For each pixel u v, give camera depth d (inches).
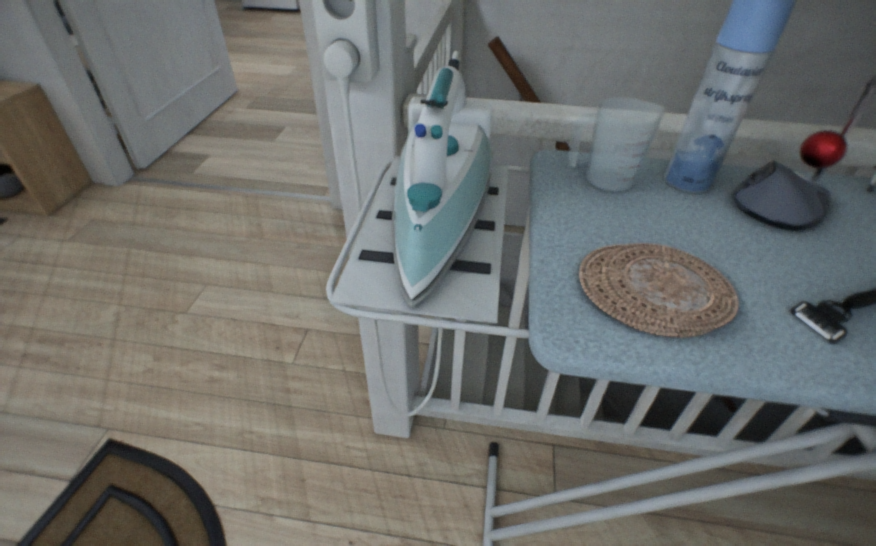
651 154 68.35
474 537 43.52
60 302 64.57
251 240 75.58
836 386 14.71
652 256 18.61
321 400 53.97
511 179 74.38
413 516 44.78
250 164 93.58
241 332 61.25
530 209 22.24
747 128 25.93
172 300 65.28
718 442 46.42
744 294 17.74
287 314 63.77
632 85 62.47
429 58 44.11
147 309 63.93
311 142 101.10
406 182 18.73
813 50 56.82
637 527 44.46
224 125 106.34
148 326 61.69
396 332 39.06
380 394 45.64
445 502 45.81
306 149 98.71
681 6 55.82
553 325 16.37
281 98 118.45
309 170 92.32
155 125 92.59
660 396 101.78
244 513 44.67
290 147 99.22
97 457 48.06
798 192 20.56
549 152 25.85
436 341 62.67
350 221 31.96
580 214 21.46
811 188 21.07
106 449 48.64
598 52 60.42
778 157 26.17
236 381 55.64
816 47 56.57
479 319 17.09
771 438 45.35
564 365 15.43
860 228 21.10
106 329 61.16
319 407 53.29
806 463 45.69
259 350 59.13
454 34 59.26
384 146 27.83
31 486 46.13
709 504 46.20
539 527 39.51
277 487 46.54
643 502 34.54
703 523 44.85
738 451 32.06
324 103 69.90
